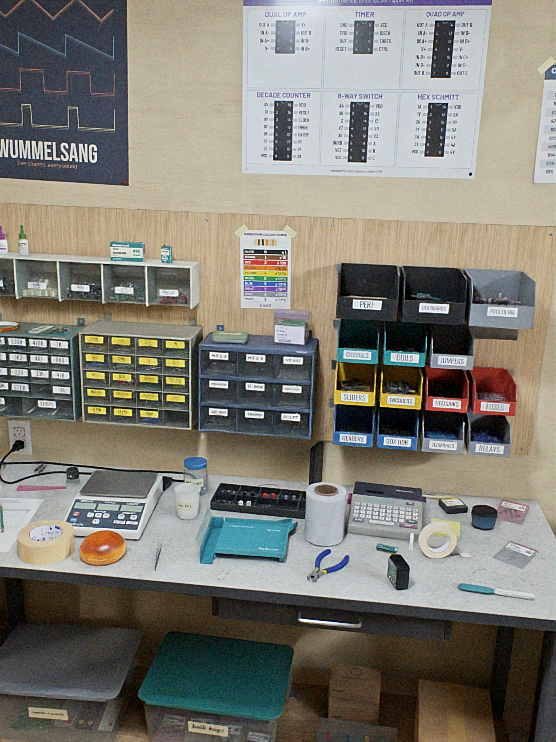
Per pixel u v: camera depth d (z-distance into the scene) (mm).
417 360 1864
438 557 1800
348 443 1951
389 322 2010
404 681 2351
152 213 2017
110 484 1981
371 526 1888
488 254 1941
